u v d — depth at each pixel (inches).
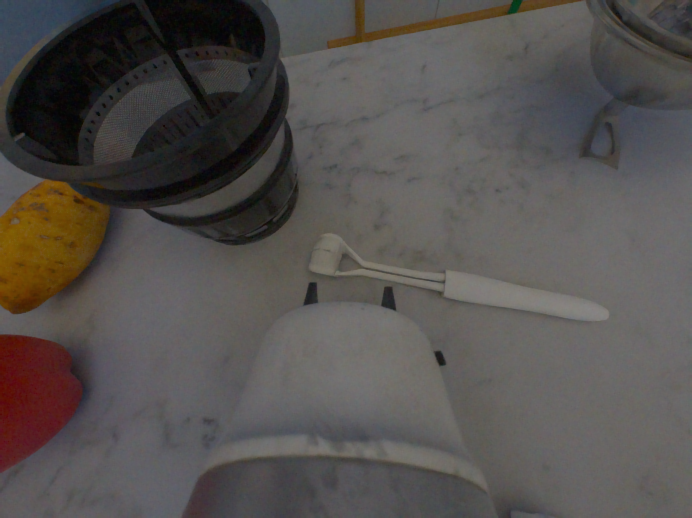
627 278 6.04
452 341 5.87
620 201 6.76
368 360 2.82
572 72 8.56
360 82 9.26
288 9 20.76
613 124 7.57
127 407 5.96
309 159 8.17
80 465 5.61
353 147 8.19
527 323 5.87
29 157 3.47
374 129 8.39
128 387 6.12
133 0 4.79
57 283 6.43
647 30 4.90
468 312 6.07
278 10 20.71
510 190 7.15
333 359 2.81
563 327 5.78
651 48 4.77
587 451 4.95
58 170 3.33
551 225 6.68
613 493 4.70
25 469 5.67
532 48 9.14
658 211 6.57
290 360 2.91
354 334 3.11
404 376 2.78
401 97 8.81
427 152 7.87
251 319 6.46
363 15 20.54
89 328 6.74
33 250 5.85
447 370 5.67
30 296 6.15
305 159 8.18
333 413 2.31
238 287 6.80
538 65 8.81
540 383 5.43
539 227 6.69
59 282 6.46
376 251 6.83
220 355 6.20
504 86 8.59
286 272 6.84
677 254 6.14
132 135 6.02
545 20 9.63
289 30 22.11
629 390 5.25
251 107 3.79
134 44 5.35
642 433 4.98
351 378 2.62
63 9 58.98
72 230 6.34
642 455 4.86
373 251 6.84
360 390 2.52
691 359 5.35
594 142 7.49
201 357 6.22
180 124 6.83
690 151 7.11
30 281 5.98
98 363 6.38
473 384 5.53
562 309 5.58
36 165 3.40
